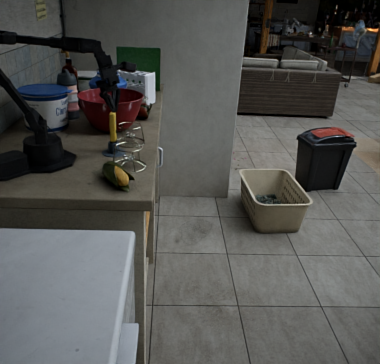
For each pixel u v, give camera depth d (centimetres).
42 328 75.1
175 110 273.5
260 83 508.2
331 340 182.8
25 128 165.4
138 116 184.9
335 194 323.6
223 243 250.3
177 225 267.0
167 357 169.4
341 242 258.7
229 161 293.4
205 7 243.9
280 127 487.3
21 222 117.3
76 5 240.3
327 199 314.6
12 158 122.7
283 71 502.6
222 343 177.8
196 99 270.6
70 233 104.8
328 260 239.8
